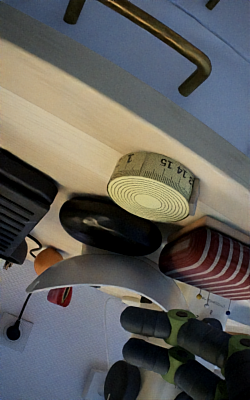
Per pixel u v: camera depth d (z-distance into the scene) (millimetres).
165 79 184
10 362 586
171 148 132
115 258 207
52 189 201
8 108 142
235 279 170
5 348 592
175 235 212
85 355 677
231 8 301
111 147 147
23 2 149
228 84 224
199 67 163
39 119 144
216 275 170
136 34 187
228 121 204
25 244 351
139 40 186
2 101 138
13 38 103
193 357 120
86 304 724
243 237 181
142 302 425
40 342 636
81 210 197
